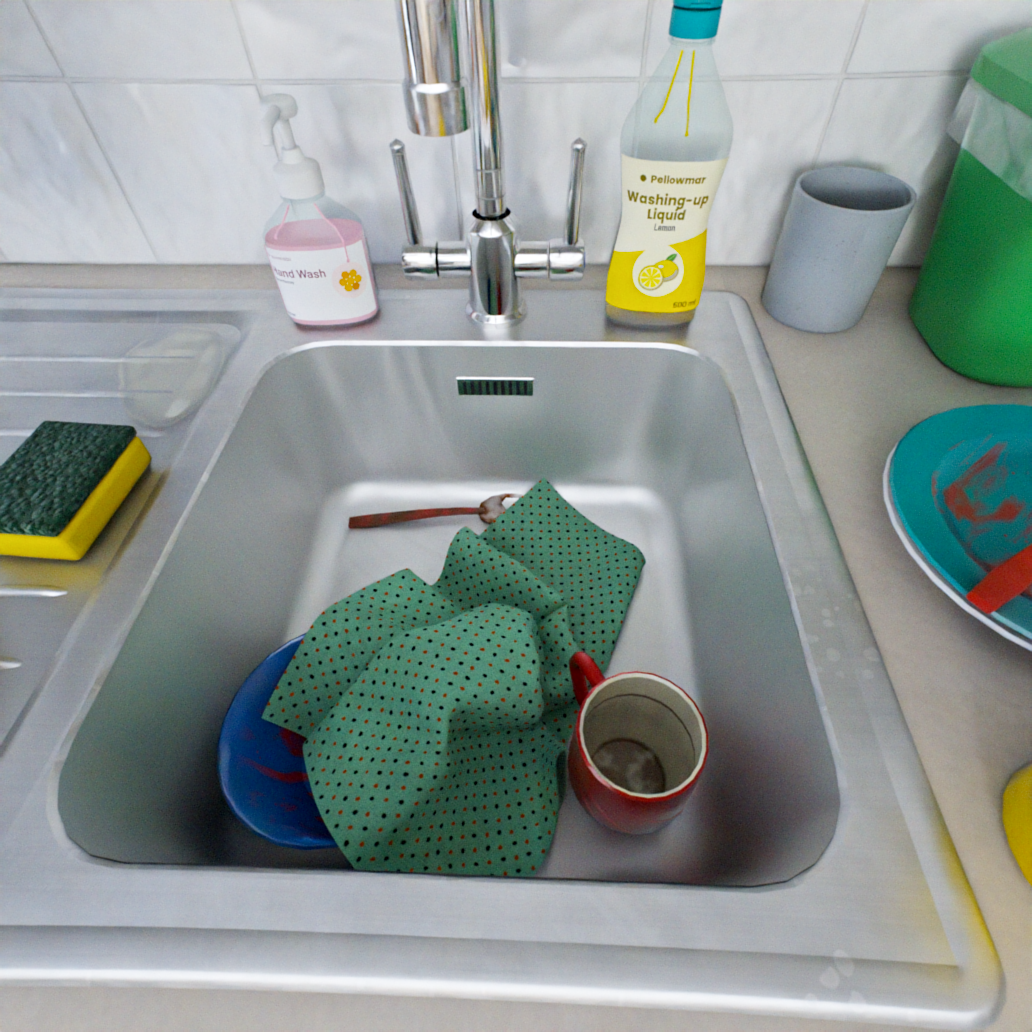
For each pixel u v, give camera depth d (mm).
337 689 446
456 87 226
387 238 569
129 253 589
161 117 499
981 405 404
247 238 574
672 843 410
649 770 436
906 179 513
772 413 435
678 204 431
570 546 574
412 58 219
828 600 334
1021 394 449
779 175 514
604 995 225
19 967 235
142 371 492
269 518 487
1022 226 379
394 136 503
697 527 513
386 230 563
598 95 475
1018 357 428
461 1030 222
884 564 352
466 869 387
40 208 560
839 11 432
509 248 465
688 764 407
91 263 603
